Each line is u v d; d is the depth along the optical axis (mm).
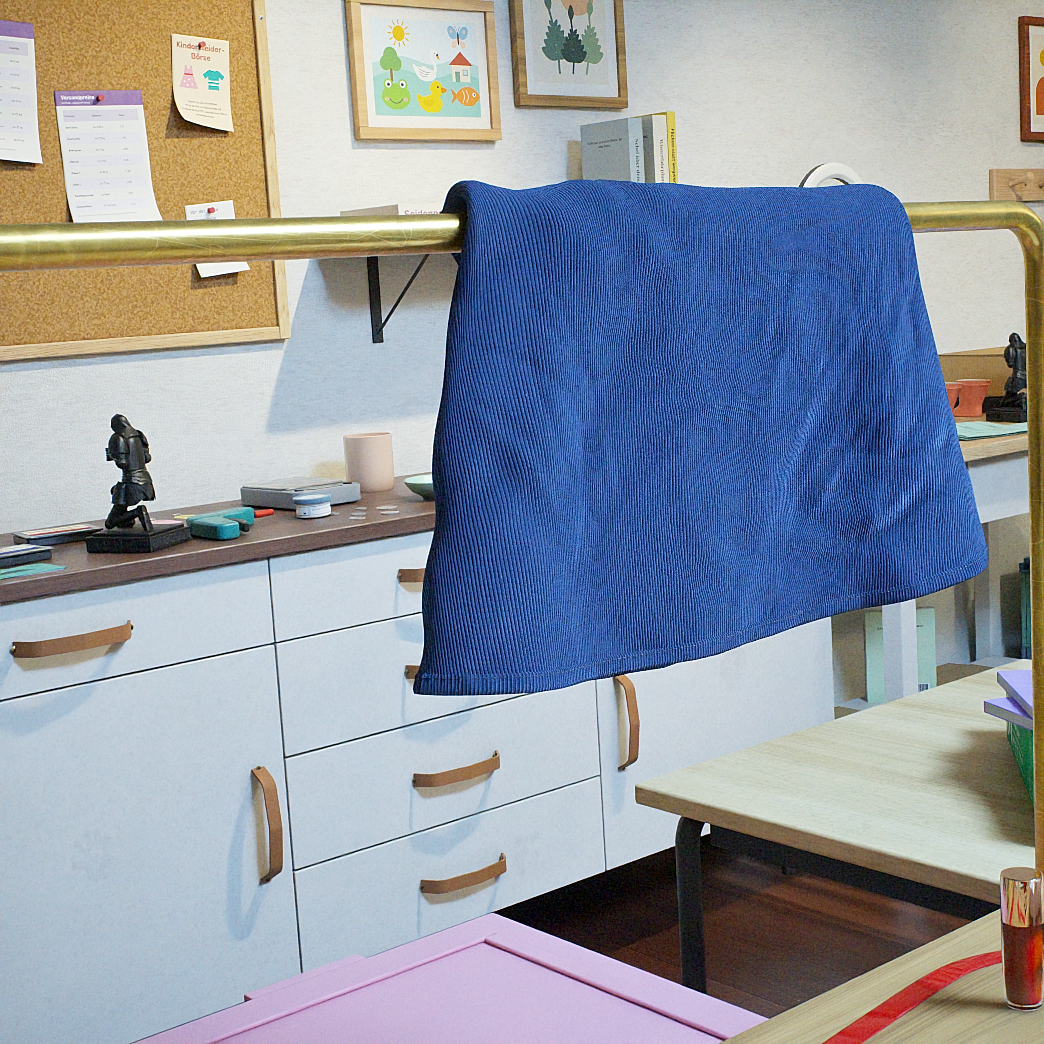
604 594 742
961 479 879
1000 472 3278
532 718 2698
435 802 2582
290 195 2883
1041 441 971
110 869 2236
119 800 2238
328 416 2963
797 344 812
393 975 1235
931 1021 872
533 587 695
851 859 1272
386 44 2973
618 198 728
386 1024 1155
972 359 3795
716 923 3023
